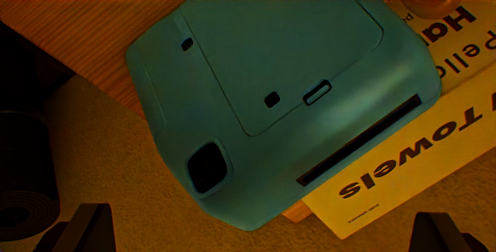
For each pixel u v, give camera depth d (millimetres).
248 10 231
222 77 223
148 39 259
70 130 801
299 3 215
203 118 216
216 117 214
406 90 185
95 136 762
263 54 215
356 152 205
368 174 315
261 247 537
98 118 778
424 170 343
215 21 241
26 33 248
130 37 273
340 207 335
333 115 185
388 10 192
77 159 760
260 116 202
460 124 313
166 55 245
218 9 243
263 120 200
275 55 211
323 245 502
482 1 295
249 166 195
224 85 220
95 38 265
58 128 820
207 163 206
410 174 339
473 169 461
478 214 442
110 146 734
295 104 194
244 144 200
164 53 247
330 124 186
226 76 222
